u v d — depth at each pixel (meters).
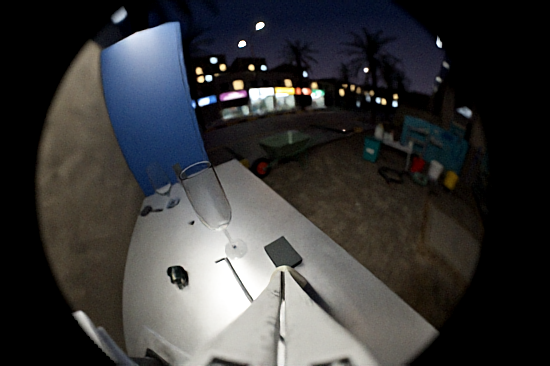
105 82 0.184
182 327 0.130
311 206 1.575
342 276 0.195
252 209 0.396
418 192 1.284
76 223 0.098
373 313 0.111
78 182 0.129
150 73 0.318
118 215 0.303
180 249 0.293
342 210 1.422
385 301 0.118
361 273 0.186
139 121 0.405
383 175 1.776
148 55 0.255
